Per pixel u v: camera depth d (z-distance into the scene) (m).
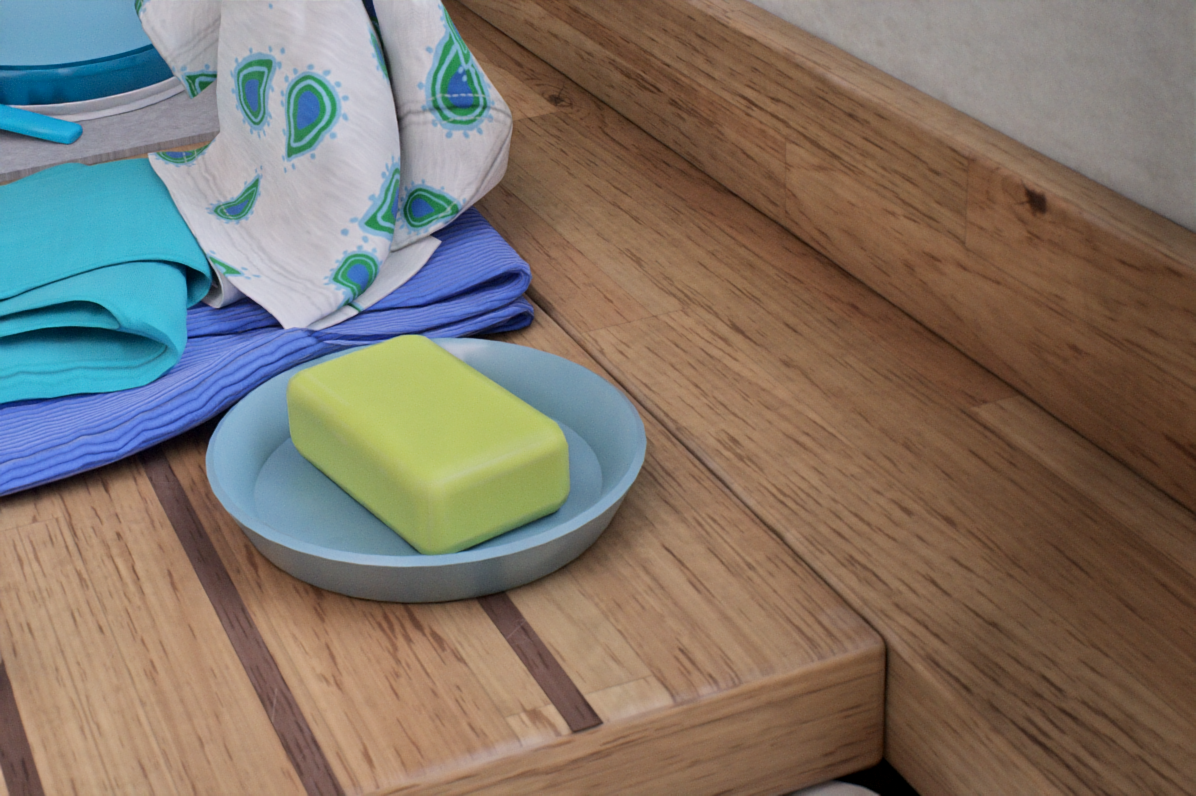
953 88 0.636
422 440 0.542
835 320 0.654
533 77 0.889
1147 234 0.536
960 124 0.618
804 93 0.686
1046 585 0.512
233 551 0.559
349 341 0.628
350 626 0.522
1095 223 0.550
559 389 0.602
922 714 0.490
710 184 0.764
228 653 0.516
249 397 0.601
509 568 0.520
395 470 0.537
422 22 0.680
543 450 0.541
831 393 0.611
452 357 0.587
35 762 0.482
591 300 0.683
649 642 0.505
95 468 0.608
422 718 0.485
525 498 0.541
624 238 0.726
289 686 0.501
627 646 0.504
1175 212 0.547
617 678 0.492
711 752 0.491
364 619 0.524
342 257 0.663
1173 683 0.473
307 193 0.676
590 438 0.586
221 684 0.504
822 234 0.693
